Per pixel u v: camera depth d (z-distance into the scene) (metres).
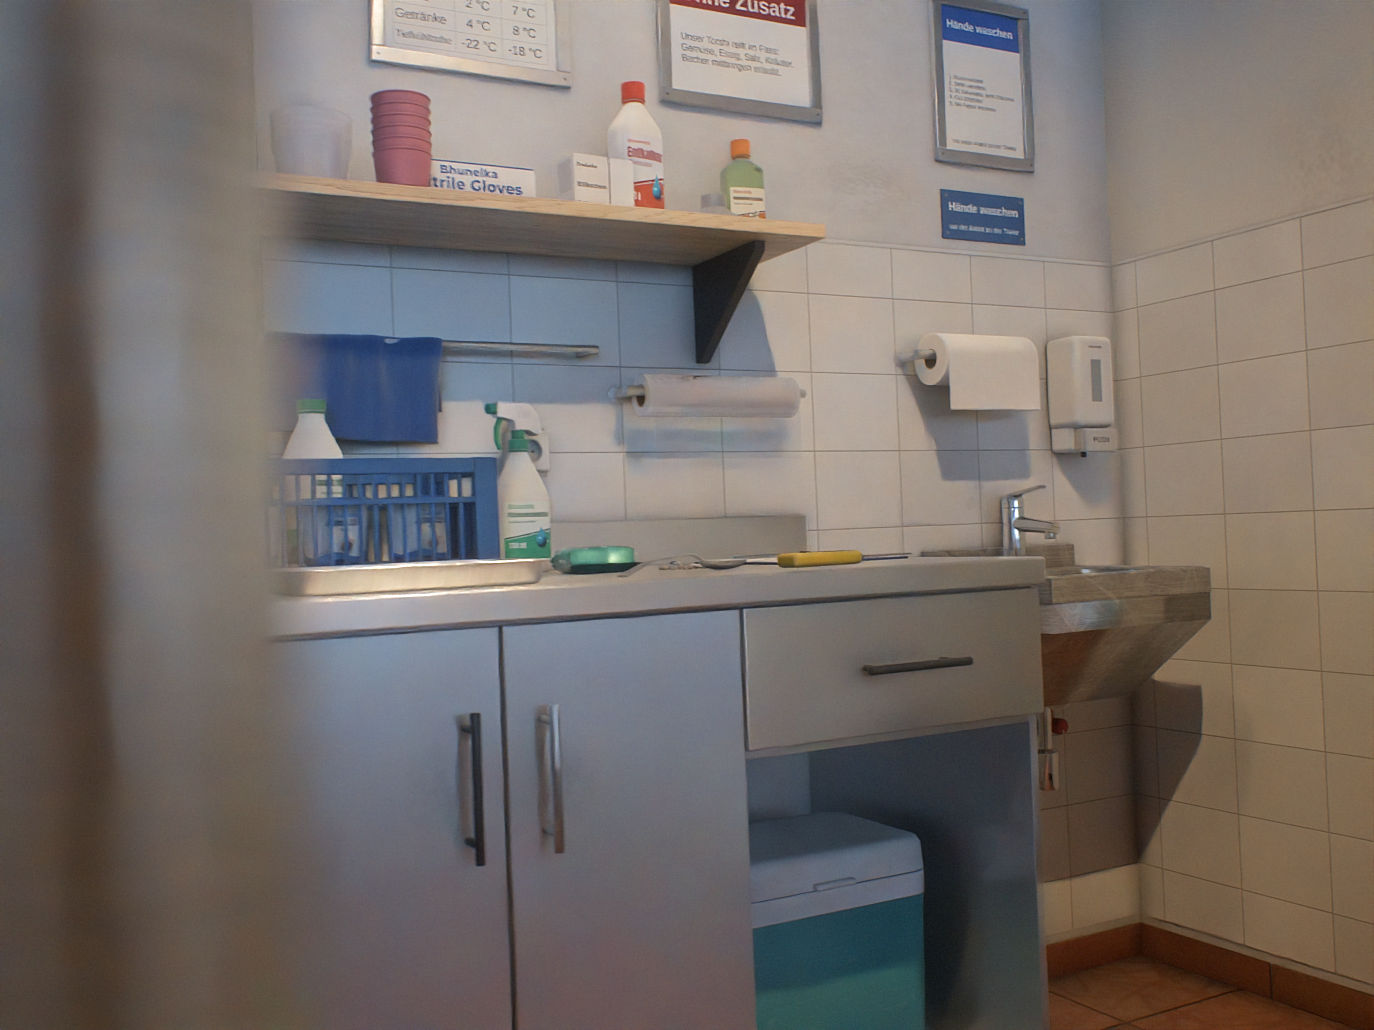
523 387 2.188
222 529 0.061
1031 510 2.713
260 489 0.064
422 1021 1.437
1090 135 2.832
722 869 1.622
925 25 2.625
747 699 1.647
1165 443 2.727
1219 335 2.600
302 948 0.066
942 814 2.074
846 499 2.493
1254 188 2.522
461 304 2.142
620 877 1.556
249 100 0.065
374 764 1.421
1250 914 2.574
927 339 2.511
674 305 2.329
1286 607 2.482
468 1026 1.462
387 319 2.082
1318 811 2.434
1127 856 2.811
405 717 1.439
